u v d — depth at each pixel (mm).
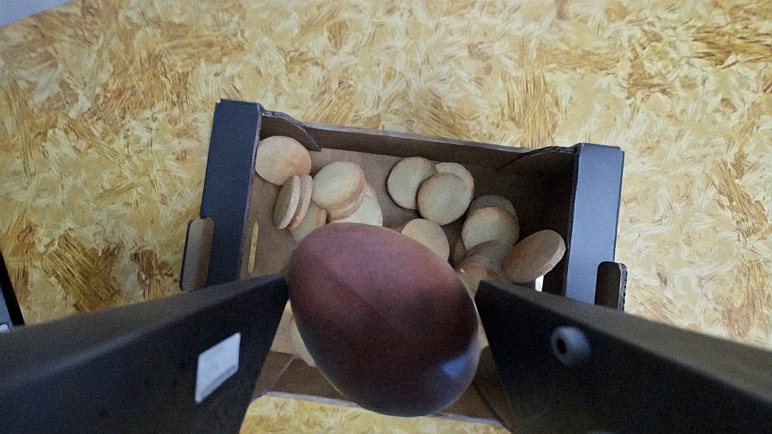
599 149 258
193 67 379
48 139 377
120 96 378
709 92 376
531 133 375
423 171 349
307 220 327
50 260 372
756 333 366
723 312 367
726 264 369
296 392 290
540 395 58
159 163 375
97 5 383
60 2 380
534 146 374
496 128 375
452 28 380
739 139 374
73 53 381
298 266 89
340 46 380
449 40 379
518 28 380
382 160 368
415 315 74
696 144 374
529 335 63
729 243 370
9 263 372
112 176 375
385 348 72
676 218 371
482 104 377
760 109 375
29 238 373
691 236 370
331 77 378
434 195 336
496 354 80
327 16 381
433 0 381
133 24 382
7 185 375
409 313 74
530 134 375
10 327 653
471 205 355
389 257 83
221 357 56
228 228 257
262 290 76
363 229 94
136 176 375
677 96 376
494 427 363
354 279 78
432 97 377
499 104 376
